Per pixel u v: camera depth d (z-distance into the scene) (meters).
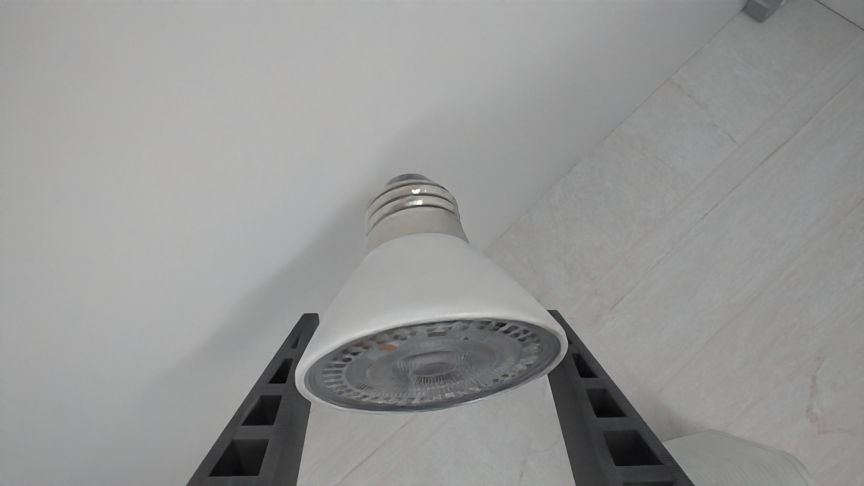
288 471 0.109
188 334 0.205
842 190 0.352
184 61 0.120
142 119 0.123
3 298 0.133
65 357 0.165
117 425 0.218
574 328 0.371
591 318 0.370
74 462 0.216
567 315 0.374
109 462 0.237
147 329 0.184
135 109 0.120
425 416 0.379
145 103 0.121
